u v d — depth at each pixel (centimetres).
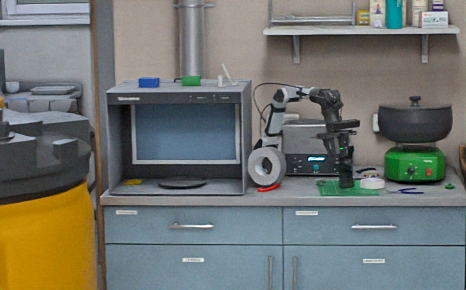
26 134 411.0
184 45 500.8
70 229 407.4
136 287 467.3
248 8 507.6
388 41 504.2
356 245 456.9
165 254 463.9
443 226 451.7
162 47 513.8
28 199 395.3
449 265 454.0
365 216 453.9
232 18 508.9
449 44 502.0
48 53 796.5
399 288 457.3
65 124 430.2
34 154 390.9
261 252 460.1
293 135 488.6
